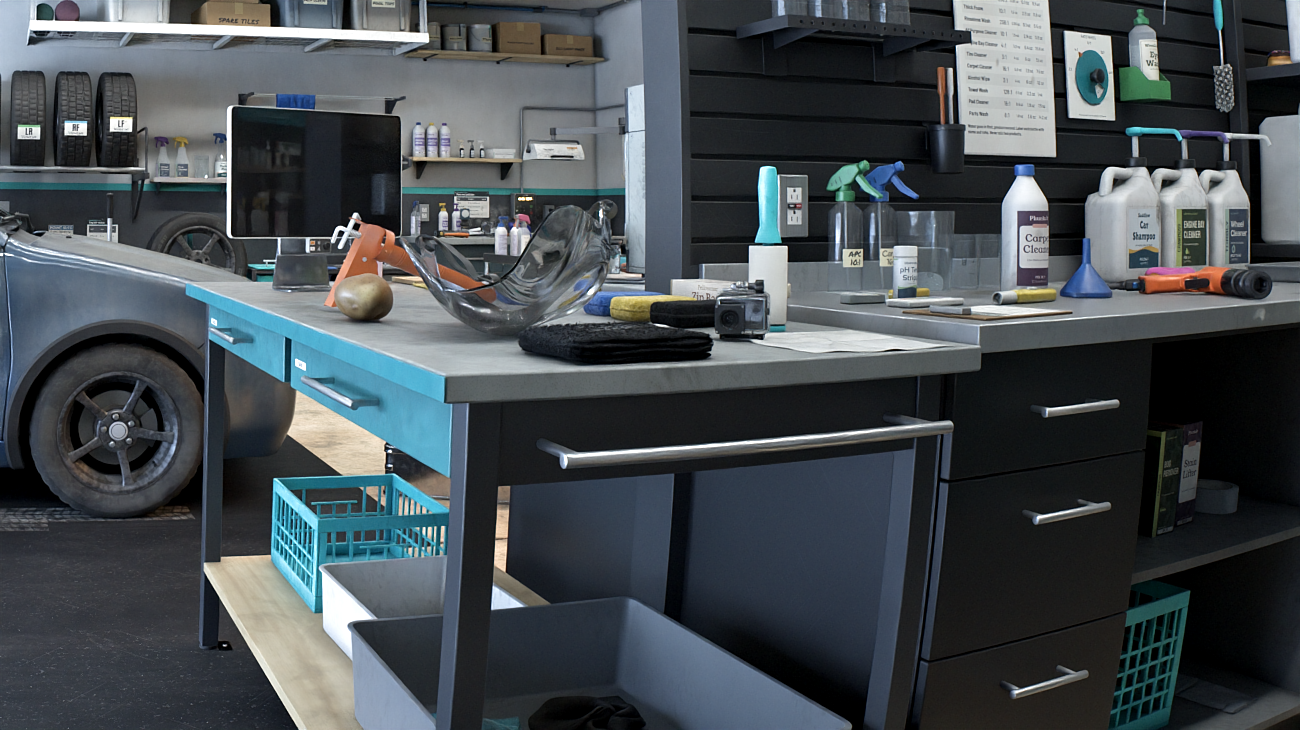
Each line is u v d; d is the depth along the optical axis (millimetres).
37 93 6476
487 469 1101
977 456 1220
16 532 3438
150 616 2695
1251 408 1552
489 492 1101
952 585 1213
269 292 2223
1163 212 1808
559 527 2277
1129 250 1772
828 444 1044
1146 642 1462
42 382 3661
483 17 7353
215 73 7190
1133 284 1525
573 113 7386
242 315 1973
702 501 1769
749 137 1838
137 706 2163
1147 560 1322
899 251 1538
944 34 1722
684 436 1126
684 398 1127
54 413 3587
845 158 1870
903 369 1116
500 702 1664
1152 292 1489
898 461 1175
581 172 7377
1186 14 1959
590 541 2141
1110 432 1244
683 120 1827
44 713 2126
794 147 1846
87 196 7099
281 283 2296
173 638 2544
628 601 1702
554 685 1682
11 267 3608
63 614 2706
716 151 1831
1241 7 1981
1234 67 1940
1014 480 1226
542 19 7389
